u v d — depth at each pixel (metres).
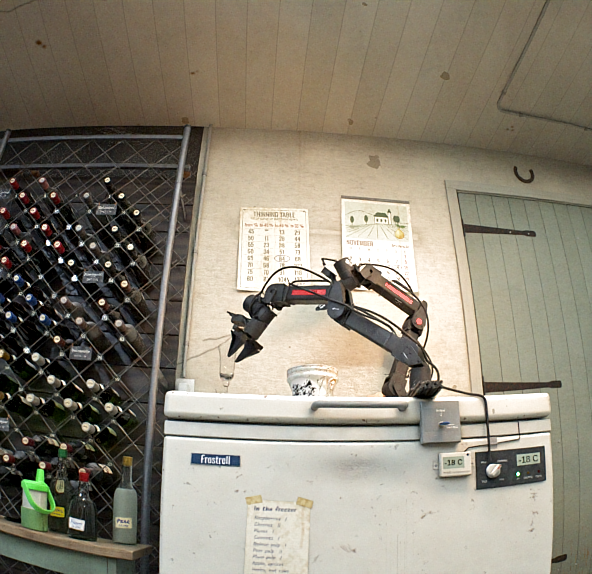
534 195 2.444
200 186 2.313
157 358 1.646
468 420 1.267
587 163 2.595
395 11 1.824
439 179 2.442
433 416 1.245
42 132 2.395
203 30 1.924
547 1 1.644
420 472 1.204
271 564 1.082
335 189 2.361
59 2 1.704
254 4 1.812
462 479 1.201
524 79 2.090
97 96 2.238
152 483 1.710
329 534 1.125
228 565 1.074
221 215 2.255
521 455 1.229
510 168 2.522
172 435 1.208
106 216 2.012
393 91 2.234
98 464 1.551
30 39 1.859
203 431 1.210
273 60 2.083
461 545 1.125
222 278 2.128
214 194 2.300
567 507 1.797
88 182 2.221
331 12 1.846
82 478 1.235
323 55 2.055
